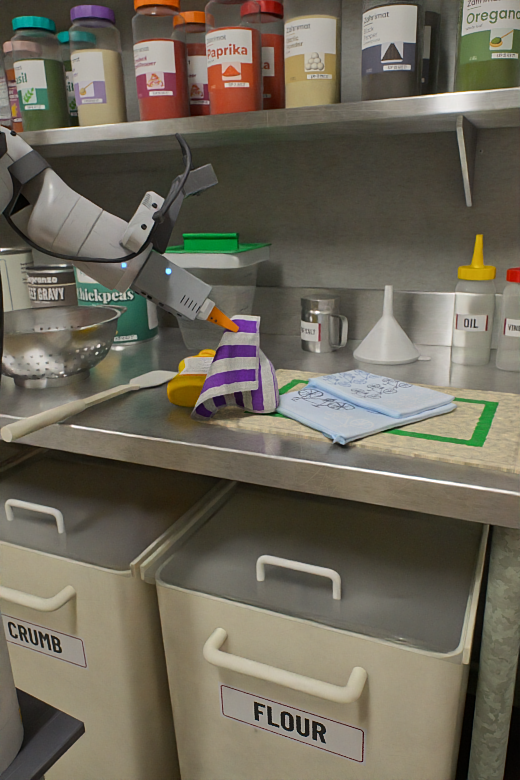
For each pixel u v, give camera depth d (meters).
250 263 1.071
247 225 1.246
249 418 0.781
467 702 1.361
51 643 0.919
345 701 0.659
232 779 0.849
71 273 1.281
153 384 0.933
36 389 0.944
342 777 0.762
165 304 0.672
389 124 0.916
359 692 0.667
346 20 1.060
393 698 0.690
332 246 1.188
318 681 0.676
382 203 1.126
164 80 0.984
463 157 0.910
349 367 1.013
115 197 1.352
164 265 0.664
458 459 0.643
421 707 0.678
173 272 0.669
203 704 0.824
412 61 0.845
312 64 0.884
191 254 1.046
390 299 1.037
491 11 0.775
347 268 1.188
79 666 0.909
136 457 0.757
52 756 0.511
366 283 1.182
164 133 0.981
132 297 1.191
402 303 1.143
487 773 0.721
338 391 0.826
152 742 0.921
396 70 0.843
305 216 1.192
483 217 1.065
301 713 0.755
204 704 0.823
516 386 0.889
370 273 1.173
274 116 0.902
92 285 1.175
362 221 1.150
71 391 0.928
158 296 0.668
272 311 1.256
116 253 0.650
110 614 0.843
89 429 0.776
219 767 0.852
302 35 0.876
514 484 0.594
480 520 0.600
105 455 0.778
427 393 0.802
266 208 1.219
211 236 1.112
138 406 0.852
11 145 0.620
